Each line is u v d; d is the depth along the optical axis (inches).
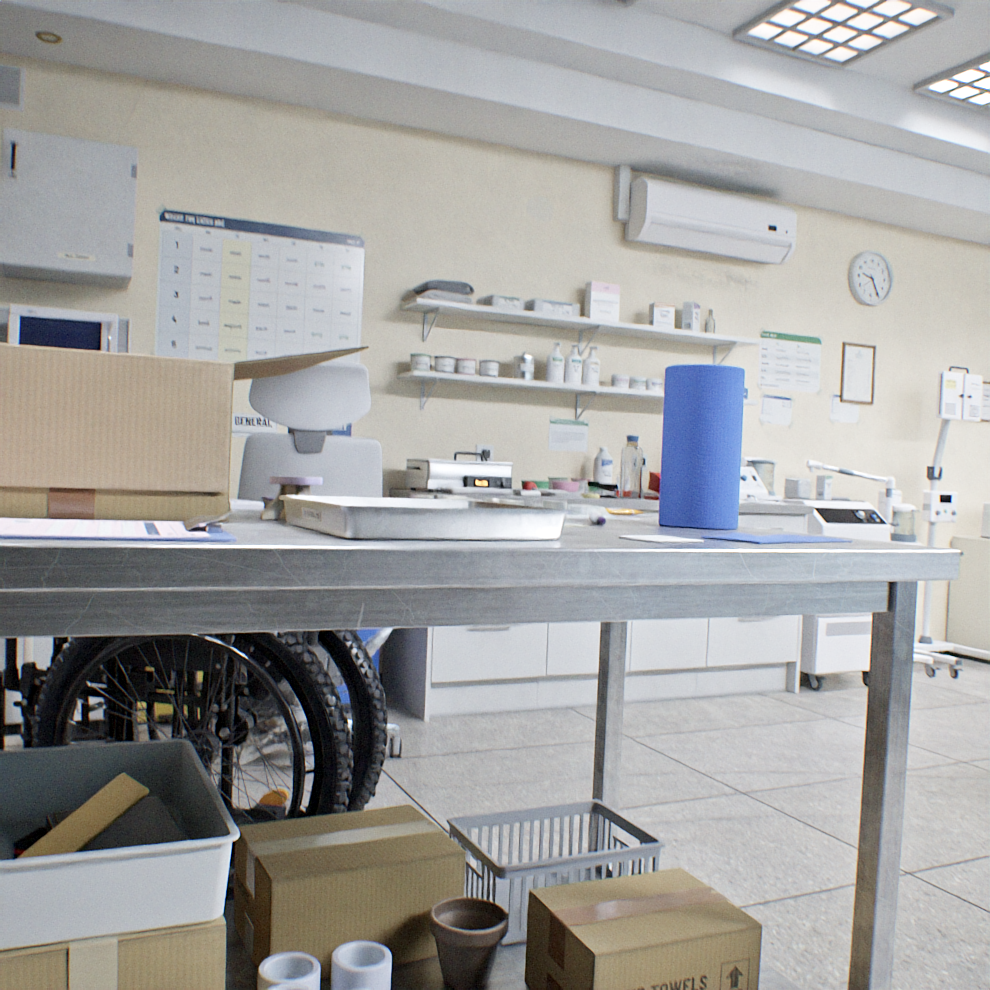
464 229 169.94
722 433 57.80
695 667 170.50
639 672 165.64
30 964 38.27
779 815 111.07
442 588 38.58
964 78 169.67
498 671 151.66
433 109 156.58
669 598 43.12
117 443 42.93
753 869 95.12
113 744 54.20
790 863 96.93
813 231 202.73
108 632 33.43
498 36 146.20
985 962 77.08
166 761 55.34
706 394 57.65
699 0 147.65
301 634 80.41
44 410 41.61
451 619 38.79
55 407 41.80
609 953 47.24
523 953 57.71
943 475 221.49
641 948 47.99
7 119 139.30
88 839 43.46
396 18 141.49
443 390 169.46
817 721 156.27
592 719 152.36
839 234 205.76
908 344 215.34
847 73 169.57
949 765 133.44
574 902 52.69
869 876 49.34
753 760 132.97
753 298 196.76
